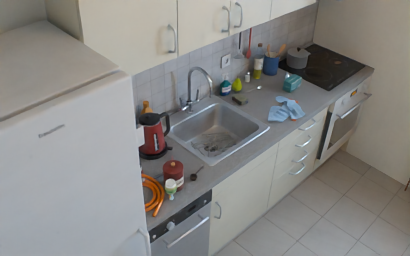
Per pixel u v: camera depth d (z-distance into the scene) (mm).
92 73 1260
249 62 2893
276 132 2401
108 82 1224
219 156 2220
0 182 1091
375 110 3231
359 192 3227
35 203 1218
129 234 1651
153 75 2282
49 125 1128
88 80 1233
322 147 3052
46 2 1610
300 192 3235
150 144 2150
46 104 1125
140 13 1610
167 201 1953
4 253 1213
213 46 2532
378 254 2723
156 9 1658
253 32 2761
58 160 1209
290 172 2863
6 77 1243
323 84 2848
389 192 3220
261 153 2301
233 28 2071
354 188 3266
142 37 1677
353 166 3484
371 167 3473
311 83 2867
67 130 1183
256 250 2781
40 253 1331
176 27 1787
